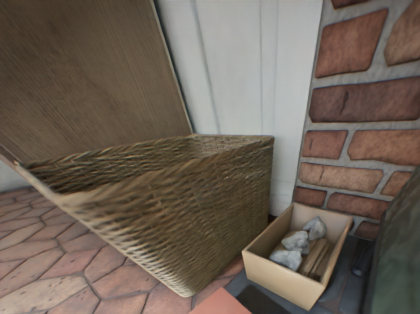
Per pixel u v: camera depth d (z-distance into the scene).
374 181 0.315
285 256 0.287
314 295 0.230
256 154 0.277
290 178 0.414
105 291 0.340
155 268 0.217
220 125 0.435
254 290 0.321
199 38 0.321
